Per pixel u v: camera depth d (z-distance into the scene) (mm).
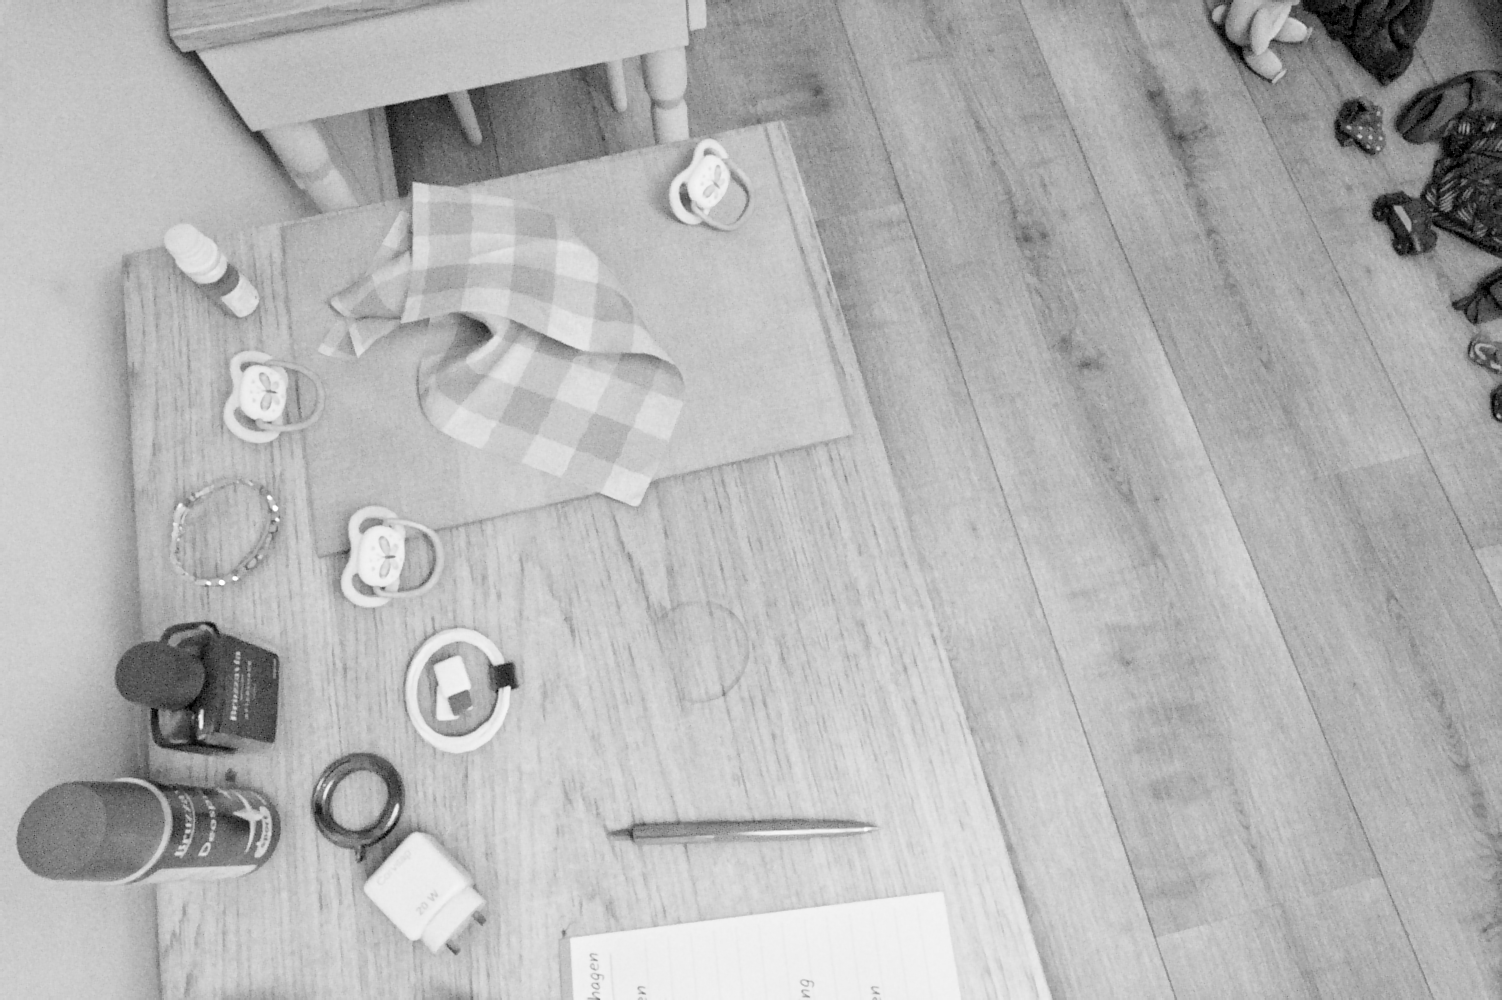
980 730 1431
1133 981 1328
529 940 554
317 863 567
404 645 606
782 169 711
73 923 516
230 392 659
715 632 608
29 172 635
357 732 590
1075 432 1574
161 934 556
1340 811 1395
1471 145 1655
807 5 1841
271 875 565
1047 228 1690
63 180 673
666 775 582
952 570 1505
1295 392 1594
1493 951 1338
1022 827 1390
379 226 693
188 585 618
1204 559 1509
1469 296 1638
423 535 628
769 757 584
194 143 911
